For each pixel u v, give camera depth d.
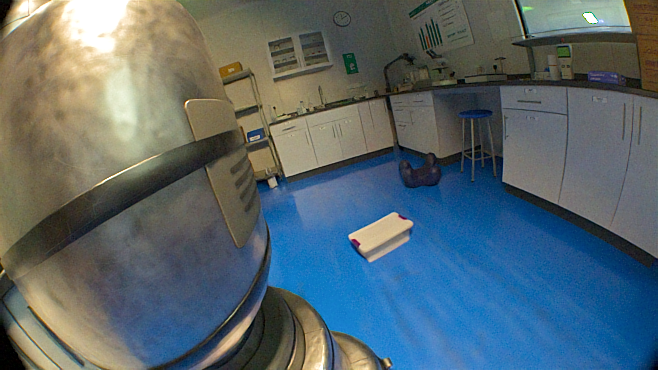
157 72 0.093
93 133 0.057
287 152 2.621
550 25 3.681
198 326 0.104
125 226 0.073
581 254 0.542
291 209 2.009
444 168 2.044
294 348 0.248
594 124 0.486
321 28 2.575
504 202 1.216
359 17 2.890
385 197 1.797
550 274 0.579
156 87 0.094
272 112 3.054
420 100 2.031
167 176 0.099
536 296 0.533
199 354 0.099
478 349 0.469
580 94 0.520
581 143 0.592
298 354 0.254
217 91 0.173
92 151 0.057
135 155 0.081
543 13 2.930
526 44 1.015
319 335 0.309
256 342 0.231
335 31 2.891
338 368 0.284
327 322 0.789
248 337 0.219
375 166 2.617
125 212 0.074
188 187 0.116
